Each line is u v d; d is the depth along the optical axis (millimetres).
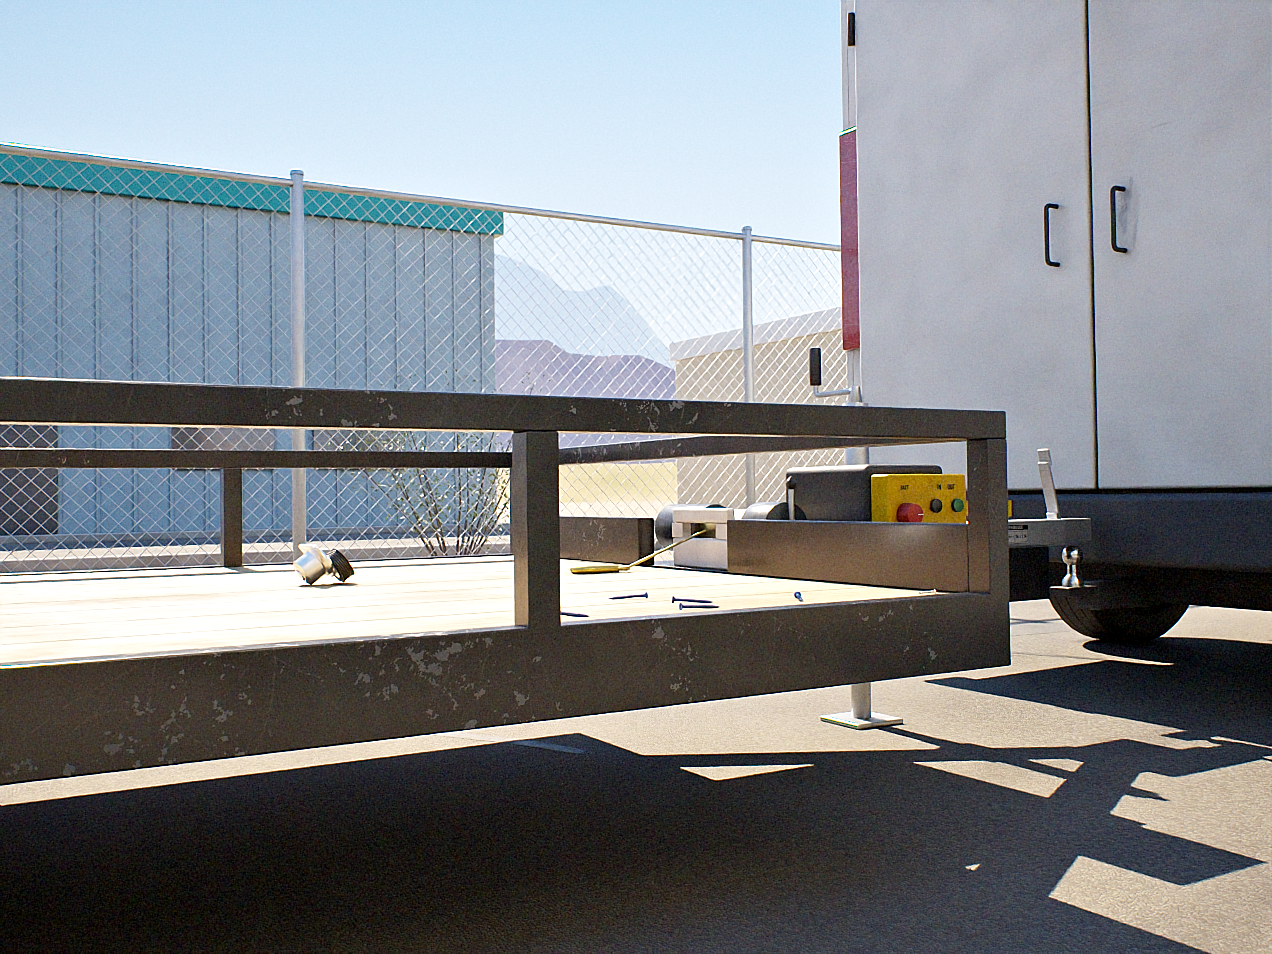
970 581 1710
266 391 1180
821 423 1533
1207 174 2733
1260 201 2625
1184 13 2783
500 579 2151
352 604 1684
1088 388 3013
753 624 1471
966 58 3365
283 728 1180
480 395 1295
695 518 2401
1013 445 3221
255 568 2598
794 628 1503
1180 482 2792
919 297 3525
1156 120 2846
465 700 1277
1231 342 2683
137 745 1112
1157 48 2844
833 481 2336
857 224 3786
